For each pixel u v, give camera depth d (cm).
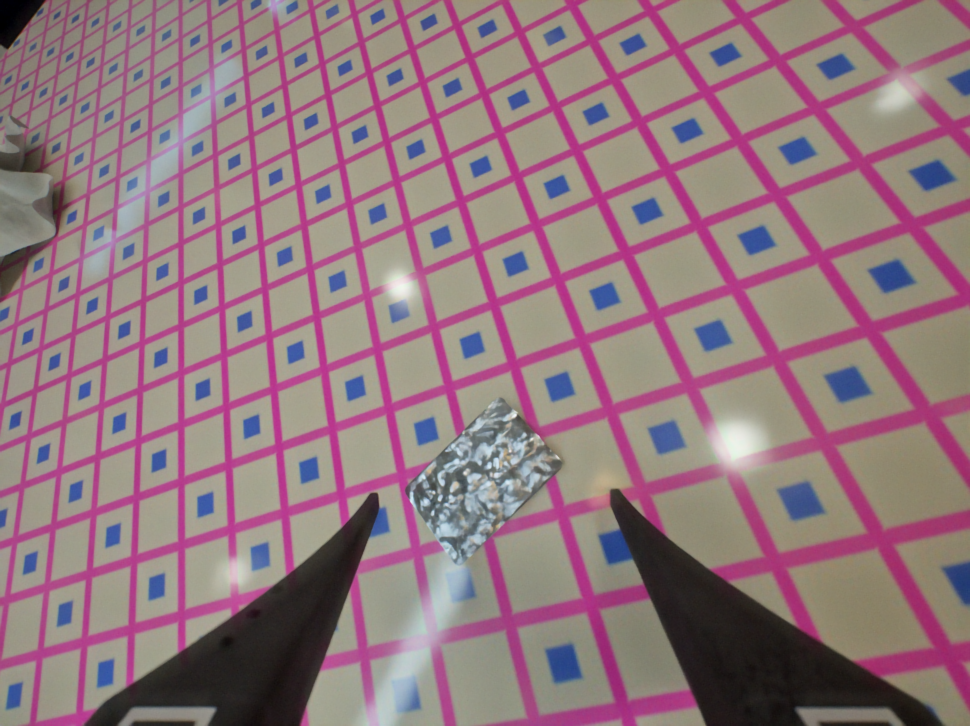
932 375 15.6
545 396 19.7
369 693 18.3
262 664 9.0
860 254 17.5
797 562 15.2
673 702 15.1
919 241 17.0
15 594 26.1
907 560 14.4
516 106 25.3
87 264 34.0
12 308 35.5
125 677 22.1
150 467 25.8
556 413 19.3
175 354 28.0
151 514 24.7
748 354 17.6
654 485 17.3
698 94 21.8
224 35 37.9
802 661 8.7
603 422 18.6
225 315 27.6
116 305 31.4
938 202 17.1
